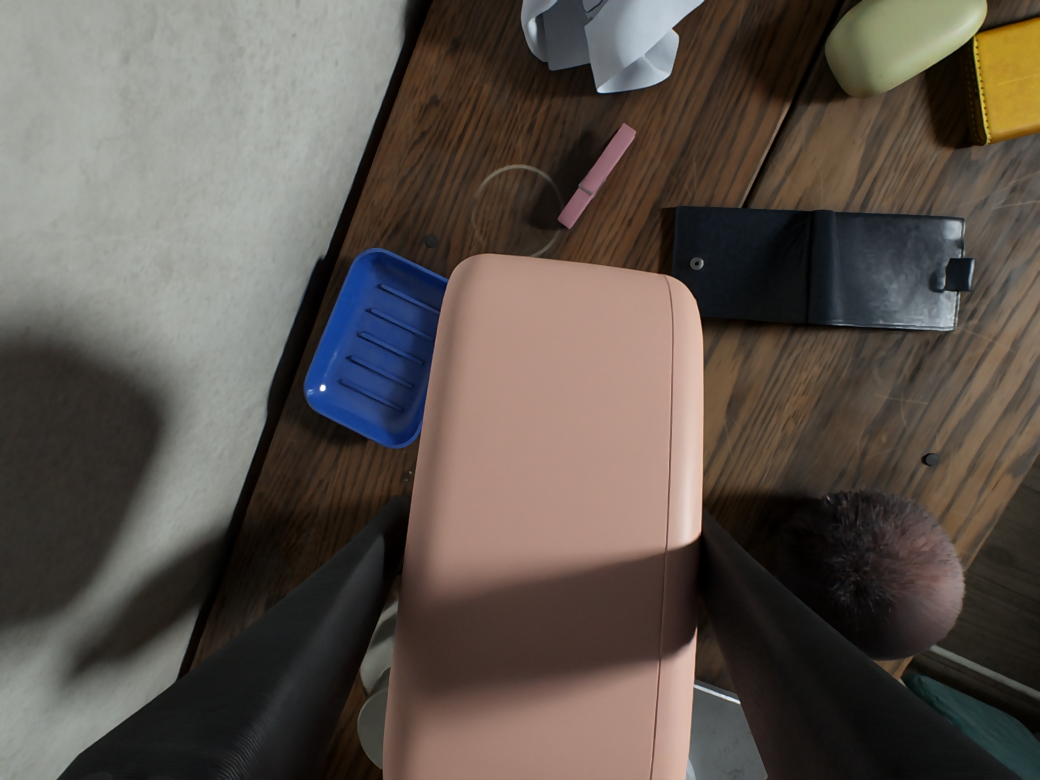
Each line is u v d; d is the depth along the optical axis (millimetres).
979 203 389
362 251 443
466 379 121
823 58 388
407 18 414
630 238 419
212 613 503
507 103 416
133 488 345
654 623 110
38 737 359
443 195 430
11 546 273
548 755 107
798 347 416
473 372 121
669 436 118
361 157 439
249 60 285
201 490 425
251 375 423
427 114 424
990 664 1278
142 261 275
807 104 393
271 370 450
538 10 366
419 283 436
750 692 89
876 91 367
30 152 203
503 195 425
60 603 325
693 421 120
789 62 391
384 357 449
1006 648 1270
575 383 120
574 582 111
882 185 395
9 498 260
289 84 322
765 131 399
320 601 92
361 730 252
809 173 399
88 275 249
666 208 413
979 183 388
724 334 421
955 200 391
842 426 420
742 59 394
